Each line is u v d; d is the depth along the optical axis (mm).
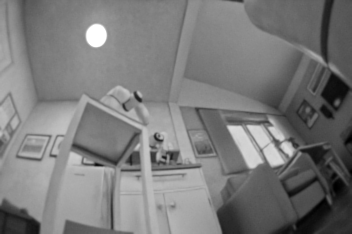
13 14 766
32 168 1159
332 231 341
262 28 339
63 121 1804
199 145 2129
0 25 603
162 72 2334
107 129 756
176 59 2238
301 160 1124
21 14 931
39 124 1611
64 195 726
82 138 747
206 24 2882
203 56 3321
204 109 2723
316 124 2647
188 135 2229
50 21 1289
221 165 1960
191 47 3223
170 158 1784
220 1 2543
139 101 1325
